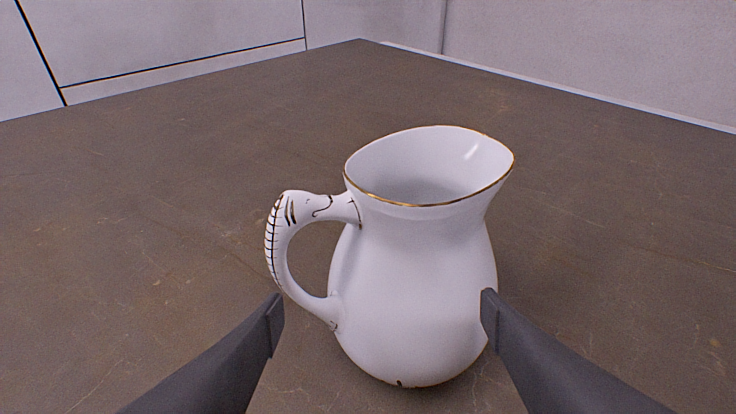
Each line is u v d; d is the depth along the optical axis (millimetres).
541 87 608
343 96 585
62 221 346
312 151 447
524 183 389
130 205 365
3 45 648
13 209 362
